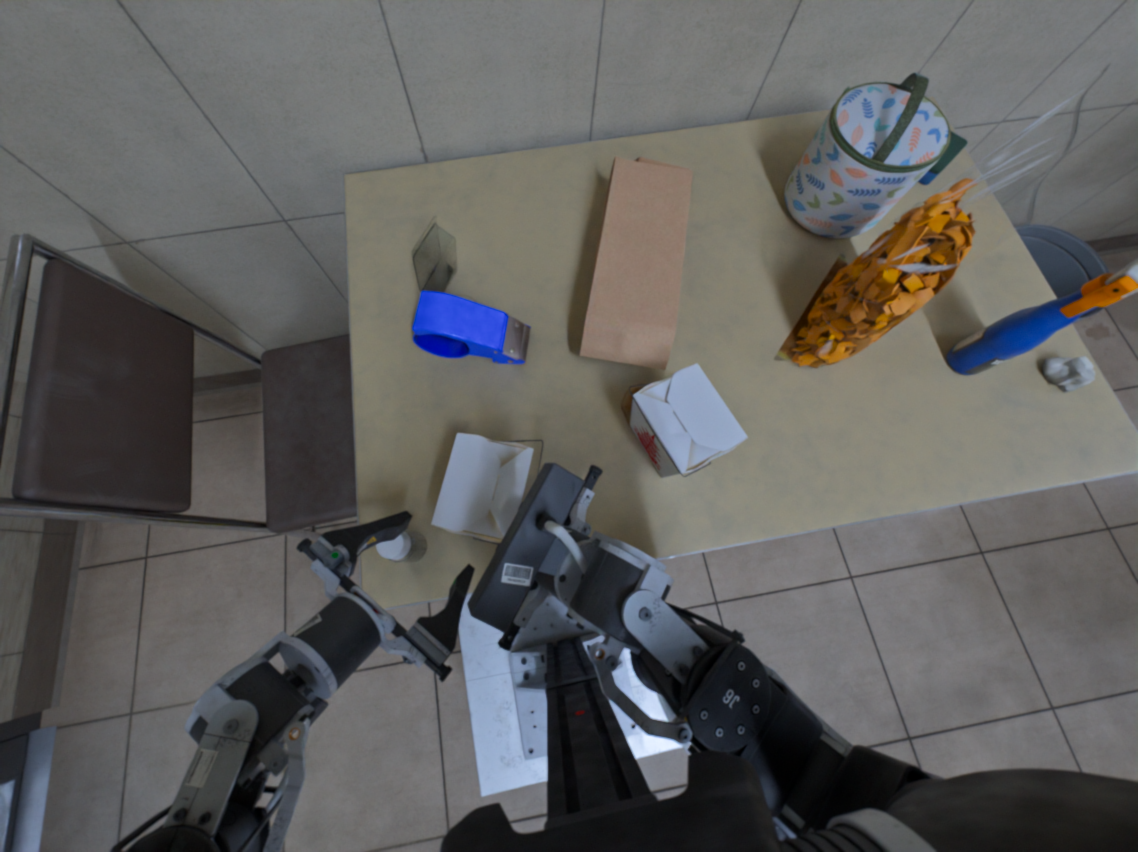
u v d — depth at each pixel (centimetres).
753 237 74.1
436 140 77.1
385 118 72.1
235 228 87.3
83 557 130.4
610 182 68.7
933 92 85.2
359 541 42.6
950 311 69.7
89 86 61.1
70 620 125.1
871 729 116.8
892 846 14.8
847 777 25.4
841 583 127.9
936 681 120.2
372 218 75.5
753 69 74.9
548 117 76.7
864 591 127.2
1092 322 153.7
